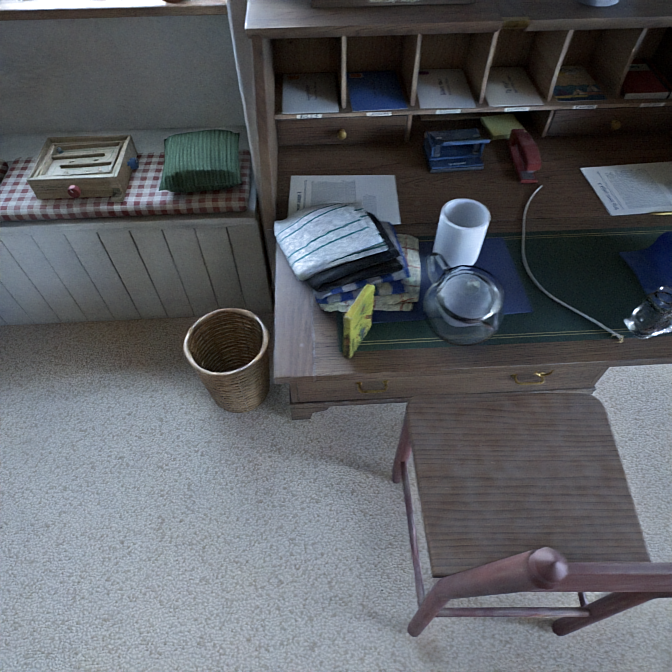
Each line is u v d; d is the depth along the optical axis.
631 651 1.160
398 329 0.768
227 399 1.443
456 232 0.759
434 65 1.108
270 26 0.819
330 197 0.956
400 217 0.922
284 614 1.208
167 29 1.410
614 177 0.990
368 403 1.455
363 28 0.826
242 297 1.686
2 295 1.610
